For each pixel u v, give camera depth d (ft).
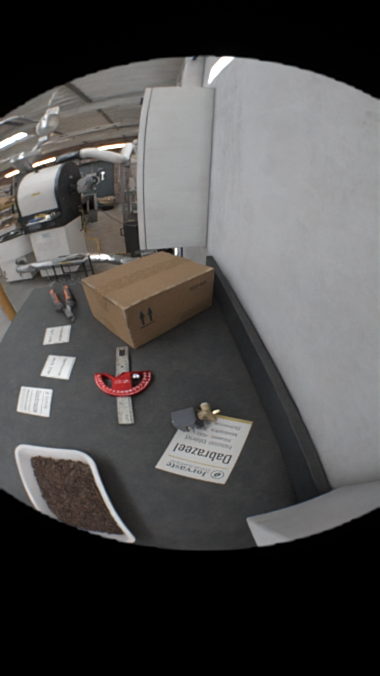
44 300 1.977
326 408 0.683
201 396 1.217
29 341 1.468
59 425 0.906
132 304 1.307
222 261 2.013
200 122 1.470
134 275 1.599
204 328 1.740
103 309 1.502
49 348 1.437
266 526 0.185
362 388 0.519
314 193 0.645
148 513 0.464
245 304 1.554
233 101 0.890
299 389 0.898
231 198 1.521
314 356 0.799
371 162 0.334
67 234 6.918
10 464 0.472
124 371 1.320
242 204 1.339
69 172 5.699
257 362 1.217
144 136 1.519
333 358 0.682
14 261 6.971
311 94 0.287
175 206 2.196
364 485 0.260
